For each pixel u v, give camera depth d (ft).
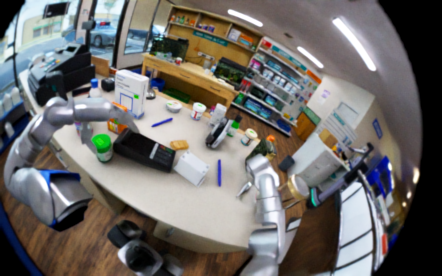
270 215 0.679
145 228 2.892
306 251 1.395
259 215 0.736
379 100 3.504
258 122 11.038
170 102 2.217
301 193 0.928
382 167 4.212
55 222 0.200
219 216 1.148
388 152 4.428
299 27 6.077
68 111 0.511
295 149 10.128
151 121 1.832
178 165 1.320
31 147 0.321
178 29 5.750
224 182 1.492
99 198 2.147
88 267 1.277
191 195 1.233
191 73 5.267
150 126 1.749
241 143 2.223
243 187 1.496
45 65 0.995
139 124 1.698
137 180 1.137
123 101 1.626
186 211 1.090
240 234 1.047
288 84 8.927
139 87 1.449
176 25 5.627
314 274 0.698
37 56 1.219
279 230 0.591
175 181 1.290
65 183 0.316
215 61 6.381
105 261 1.689
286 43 12.101
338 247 0.780
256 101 10.617
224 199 1.317
